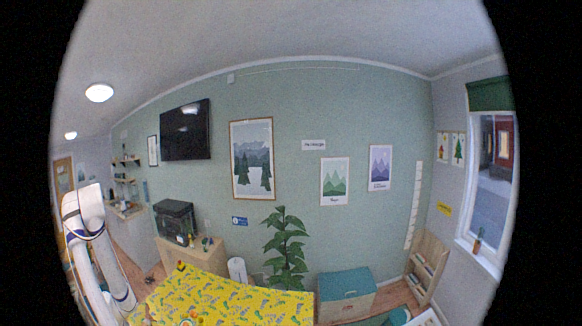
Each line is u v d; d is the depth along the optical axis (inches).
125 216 54.76
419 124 50.64
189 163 65.82
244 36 38.85
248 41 41.87
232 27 33.51
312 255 63.35
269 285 48.02
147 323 14.51
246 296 36.34
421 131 50.80
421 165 52.06
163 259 57.19
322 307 49.17
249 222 64.97
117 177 74.67
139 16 14.48
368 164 56.19
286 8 28.85
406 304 42.72
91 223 7.69
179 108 60.38
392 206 56.58
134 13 12.62
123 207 53.55
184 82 60.42
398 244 57.91
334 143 57.17
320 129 57.24
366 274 55.42
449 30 14.01
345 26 33.63
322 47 46.89
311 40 43.05
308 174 59.65
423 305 35.14
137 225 62.27
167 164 68.08
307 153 58.82
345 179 57.66
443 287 28.69
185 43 33.52
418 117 50.36
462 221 27.12
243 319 28.92
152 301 23.85
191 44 35.21
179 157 63.03
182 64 44.49
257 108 59.15
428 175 52.21
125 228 55.27
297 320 29.08
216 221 67.25
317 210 60.80
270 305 33.85
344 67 53.20
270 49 48.41
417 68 43.08
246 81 58.42
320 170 58.49
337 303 48.24
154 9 15.93
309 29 37.28
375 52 43.47
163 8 17.37
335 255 62.15
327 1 25.50
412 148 52.51
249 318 29.44
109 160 101.62
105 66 17.76
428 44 25.58
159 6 16.13
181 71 49.32
